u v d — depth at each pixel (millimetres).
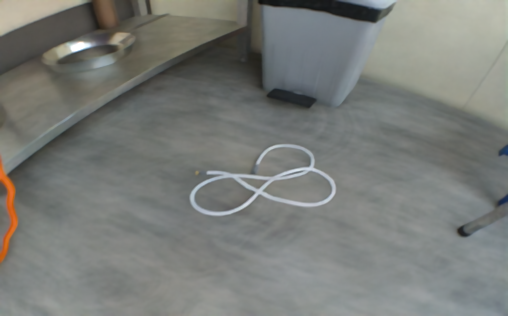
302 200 701
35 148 567
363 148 805
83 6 823
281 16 652
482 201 706
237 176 736
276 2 606
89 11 862
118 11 966
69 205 693
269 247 633
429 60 839
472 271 593
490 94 824
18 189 723
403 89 1008
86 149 802
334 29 630
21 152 541
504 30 574
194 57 1123
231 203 695
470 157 804
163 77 1024
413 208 691
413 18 717
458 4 582
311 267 607
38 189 722
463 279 583
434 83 914
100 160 776
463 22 635
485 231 653
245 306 561
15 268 596
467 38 683
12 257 611
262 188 711
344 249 629
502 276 582
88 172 752
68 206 691
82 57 774
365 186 727
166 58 744
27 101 645
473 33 653
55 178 742
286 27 683
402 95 984
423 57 840
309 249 630
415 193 717
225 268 606
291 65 810
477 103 888
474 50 709
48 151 803
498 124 910
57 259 611
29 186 728
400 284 582
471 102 899
